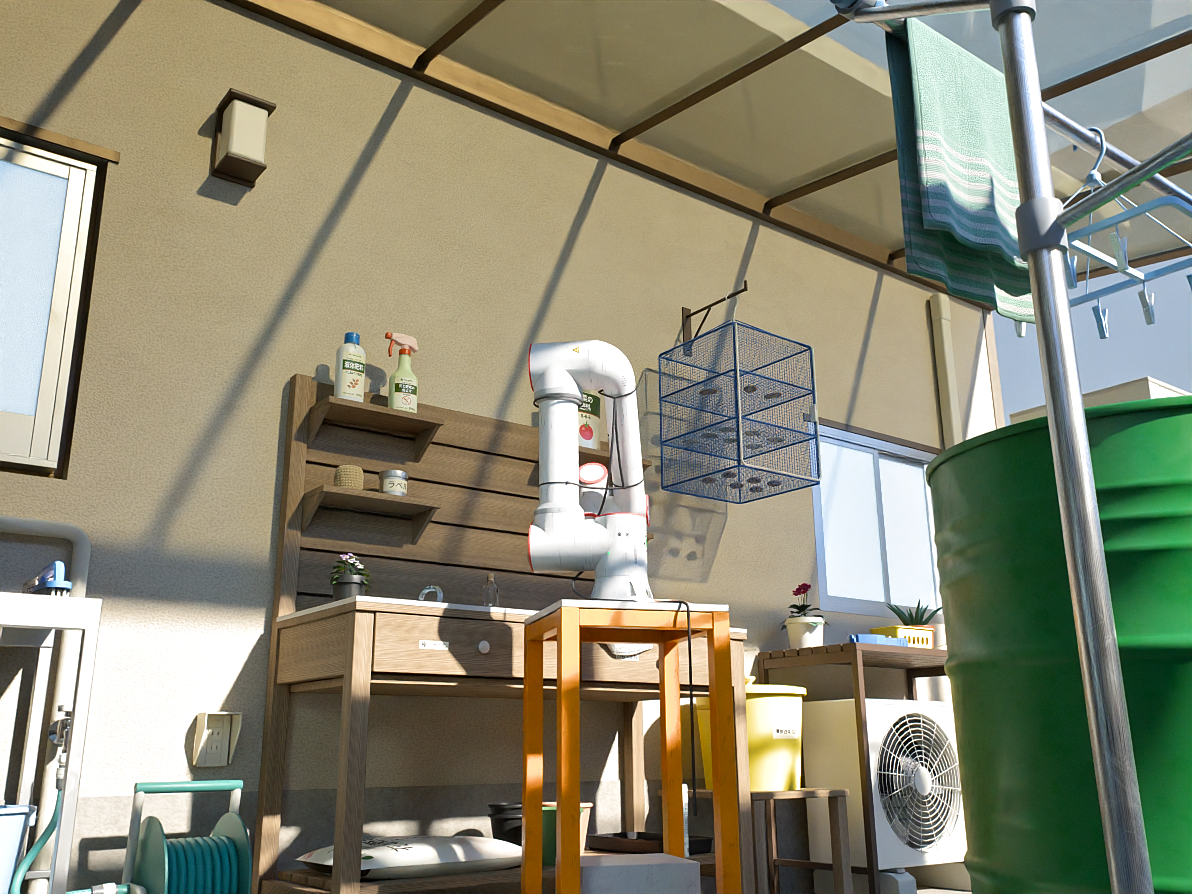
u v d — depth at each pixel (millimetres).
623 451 2546
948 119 1617
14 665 2384
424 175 3370
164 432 2697
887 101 4257
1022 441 1446
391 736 2884
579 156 3805
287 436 2870
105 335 2662
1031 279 1243
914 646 3780
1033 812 1358
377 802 2813
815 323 4421
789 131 4454
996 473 1475
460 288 3357
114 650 2514
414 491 3050
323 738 2769
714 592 3731
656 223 3971
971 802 1492
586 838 3180
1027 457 1437
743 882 2858
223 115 2954
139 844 2310
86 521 2539
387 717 2889
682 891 2122
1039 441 1427
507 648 2565
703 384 3561
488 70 3633
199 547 2685
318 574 2820
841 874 3205
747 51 3946
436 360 3241
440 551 3058
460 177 3456
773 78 4105
